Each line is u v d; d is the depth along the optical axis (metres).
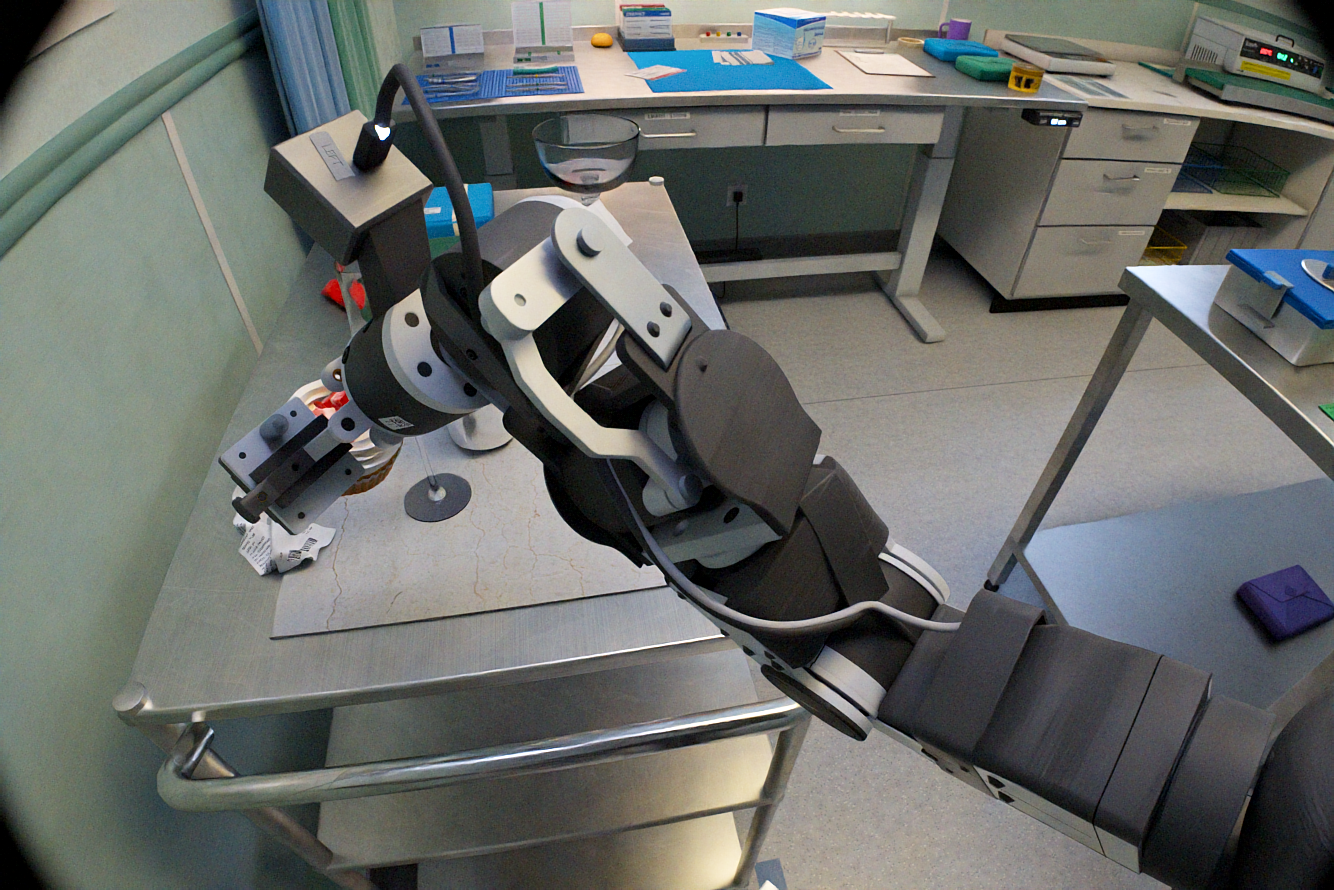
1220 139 2.850
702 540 0.264
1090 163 2.160
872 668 0.288
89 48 0.543
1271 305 0.895
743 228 2.800
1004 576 1.610
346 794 0.400
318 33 1.048
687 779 0.776
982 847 1.217
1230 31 2.218
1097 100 1.983
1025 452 2.045
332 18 1.133
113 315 0.602
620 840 1.098
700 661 0.889
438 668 0.463
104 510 0.565
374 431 0.293
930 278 2.844
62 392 0.520
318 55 1.054
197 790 0.387
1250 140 2.729
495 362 0.227
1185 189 2.525
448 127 2.305
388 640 0.478
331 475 0.293
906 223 2.455
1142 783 0.193
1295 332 0.872
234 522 0.530
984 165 2.547
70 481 0.522
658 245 0.943
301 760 0.906
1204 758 0.187
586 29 2.112
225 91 0.861
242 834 0.714
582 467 0.263
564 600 0.506
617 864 1.069
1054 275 2.470
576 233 0.203
